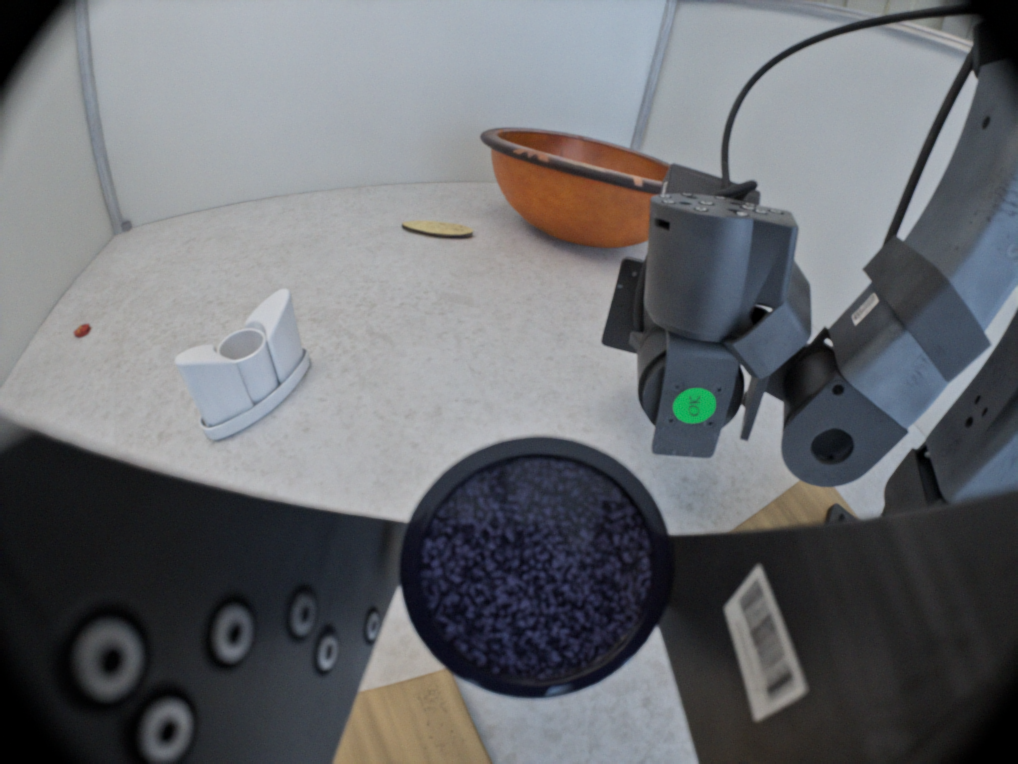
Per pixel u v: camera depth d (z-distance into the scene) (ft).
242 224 1.915
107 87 1.158
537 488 0.259
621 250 2.255
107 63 1.060
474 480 0.259
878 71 1.172
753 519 0.932
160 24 1.107
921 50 0.892
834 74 1.419
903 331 0.373
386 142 2.395
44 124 0.814
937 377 0.360
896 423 0.434
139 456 0.792
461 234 1.981
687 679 0.183
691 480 1.073
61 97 0.875
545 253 2.025
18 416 0.706
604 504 0.257
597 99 2.724
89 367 0.953
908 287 0.364
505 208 2.485
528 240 2.123
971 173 0.253
